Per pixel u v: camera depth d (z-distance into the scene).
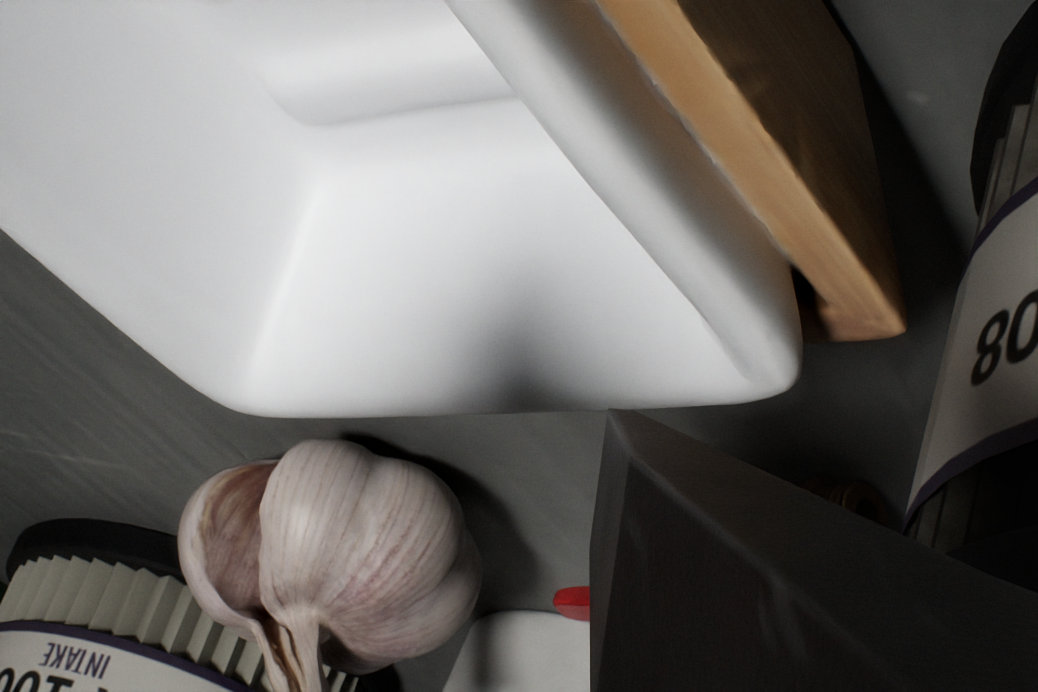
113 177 0.229
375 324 0.238
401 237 0.237
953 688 0.062
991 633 0.070
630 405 0.218
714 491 0.093
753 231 0.199
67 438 0.421
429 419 0.357
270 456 0.395
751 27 0.194
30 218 0.224
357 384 0.239
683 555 0.090
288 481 0.350
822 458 0.324
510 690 0.413
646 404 0.217
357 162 0.242
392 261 0.237
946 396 0.197
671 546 0.092
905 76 0.233
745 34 0.191
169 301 0.239
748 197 0.199
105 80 0.225
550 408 0.224
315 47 0.224
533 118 0.223
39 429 0.421
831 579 0.076
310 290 0.245
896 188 0.253
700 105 0.188
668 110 0.189
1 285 0.363
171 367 0.245
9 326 0.378
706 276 0.190
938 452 0.192
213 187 0.238
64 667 0.442
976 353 0.192
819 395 0.306
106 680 0.438
